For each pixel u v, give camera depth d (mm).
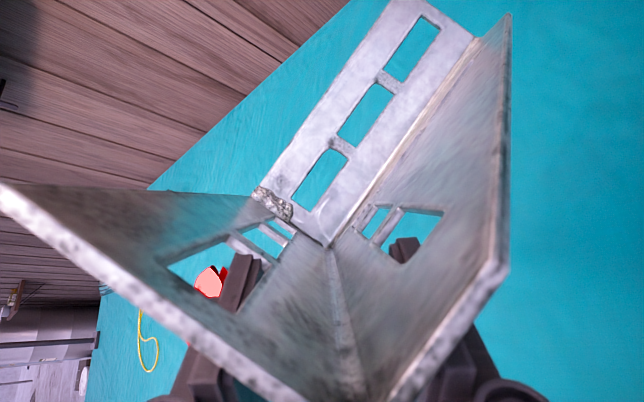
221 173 749
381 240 100
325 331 65
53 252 2299
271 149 618
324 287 99
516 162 307
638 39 262
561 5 308
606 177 258
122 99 1033
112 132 1175
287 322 57
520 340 276
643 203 240
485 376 59
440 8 407
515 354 276
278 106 633
